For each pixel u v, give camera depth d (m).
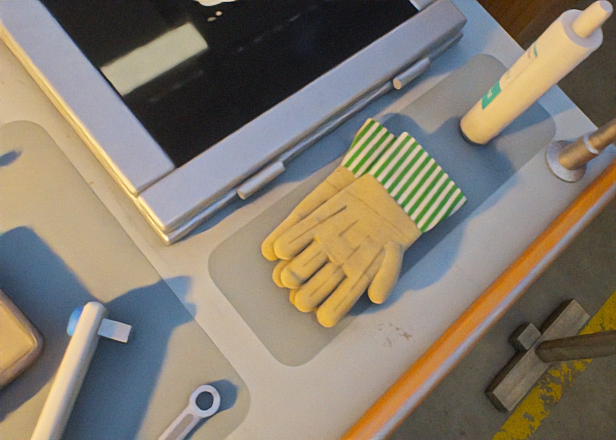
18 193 0.564
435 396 1.411
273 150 0.597
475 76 0.755
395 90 0.717
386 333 0.605
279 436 0.545
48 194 0.571
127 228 0.578
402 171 0.641
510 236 0.683
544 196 0.715
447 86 0.738
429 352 0.585
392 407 0.550
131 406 0.523
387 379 0.588
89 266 0.557
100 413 0.515
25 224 0.556
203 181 0.566
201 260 0.585
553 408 1.474
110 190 0.588
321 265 0.581
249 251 0.600
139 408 0.524
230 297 0.579
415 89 0.725
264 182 0.594
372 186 0.625
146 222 0.585
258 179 0.590
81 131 0.562
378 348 0.597
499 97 0.628
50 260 0.550
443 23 0.713
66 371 0.483
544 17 1.596
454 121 0.721
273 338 0.575
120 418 0.518
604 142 0.662
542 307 1.568
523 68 0.580
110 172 0.578
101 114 0.565
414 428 1.372
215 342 0.560
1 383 0.479
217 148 0.582
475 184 0.696
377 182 0.628
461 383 1.438
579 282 1.624
